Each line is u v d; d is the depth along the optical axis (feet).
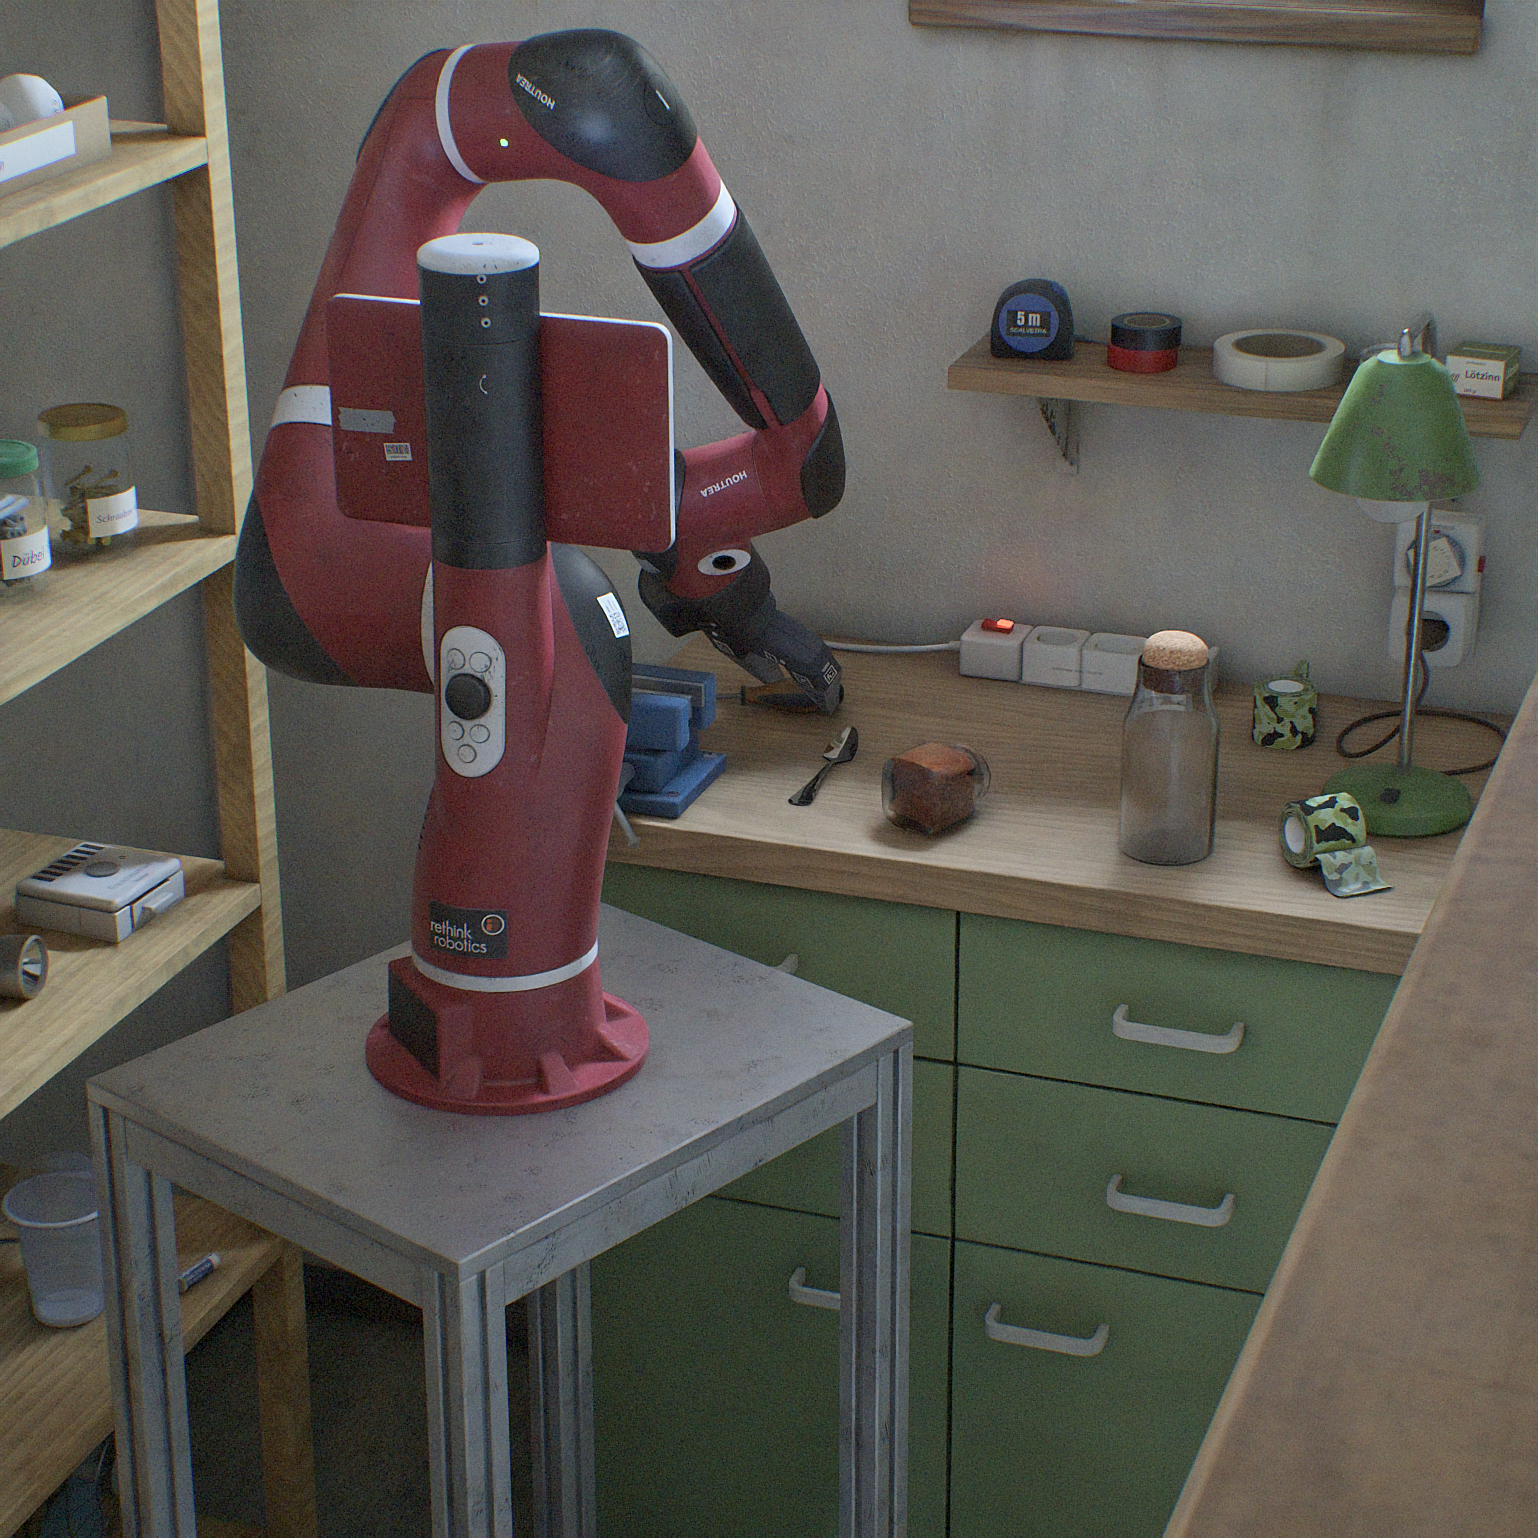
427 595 7.983
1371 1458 0.706
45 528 8.812
